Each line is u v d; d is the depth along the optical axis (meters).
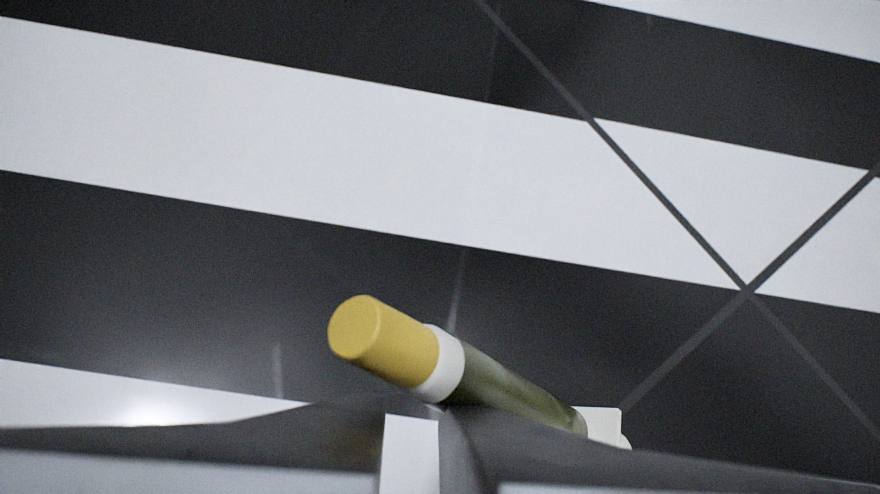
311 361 0.194
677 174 0.240
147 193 0.206
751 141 0.251
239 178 0.213
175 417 0.182
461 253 0.215
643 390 0.206
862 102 0.268
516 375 0.111
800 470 0.203
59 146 0.208
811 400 0.213
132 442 0.055
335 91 0.232
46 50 0.221
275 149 0.219
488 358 0.104
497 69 0.246
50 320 0.187
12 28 0.222
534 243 0.220
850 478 0.205
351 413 0.081
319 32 0.240
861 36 0.283
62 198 0.202
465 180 0.225
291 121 0.224
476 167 0.228
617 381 0.206
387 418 0.191
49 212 0.199
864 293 0.232
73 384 0.182
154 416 0.182
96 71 0.221
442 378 0.091
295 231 0.209
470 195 0.224
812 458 0.205
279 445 0.058
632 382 0.206
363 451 0.058
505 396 0.104
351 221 0.213
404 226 0.215
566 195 0.229
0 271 0.190
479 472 0.059
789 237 0.237
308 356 0.194
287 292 0.201
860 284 0.233
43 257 0.194
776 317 0.223
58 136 0.209
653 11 0.270
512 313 0.209
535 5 0.261
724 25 0.273
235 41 0.233
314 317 0.199
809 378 0.216
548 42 0.255
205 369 0.189
